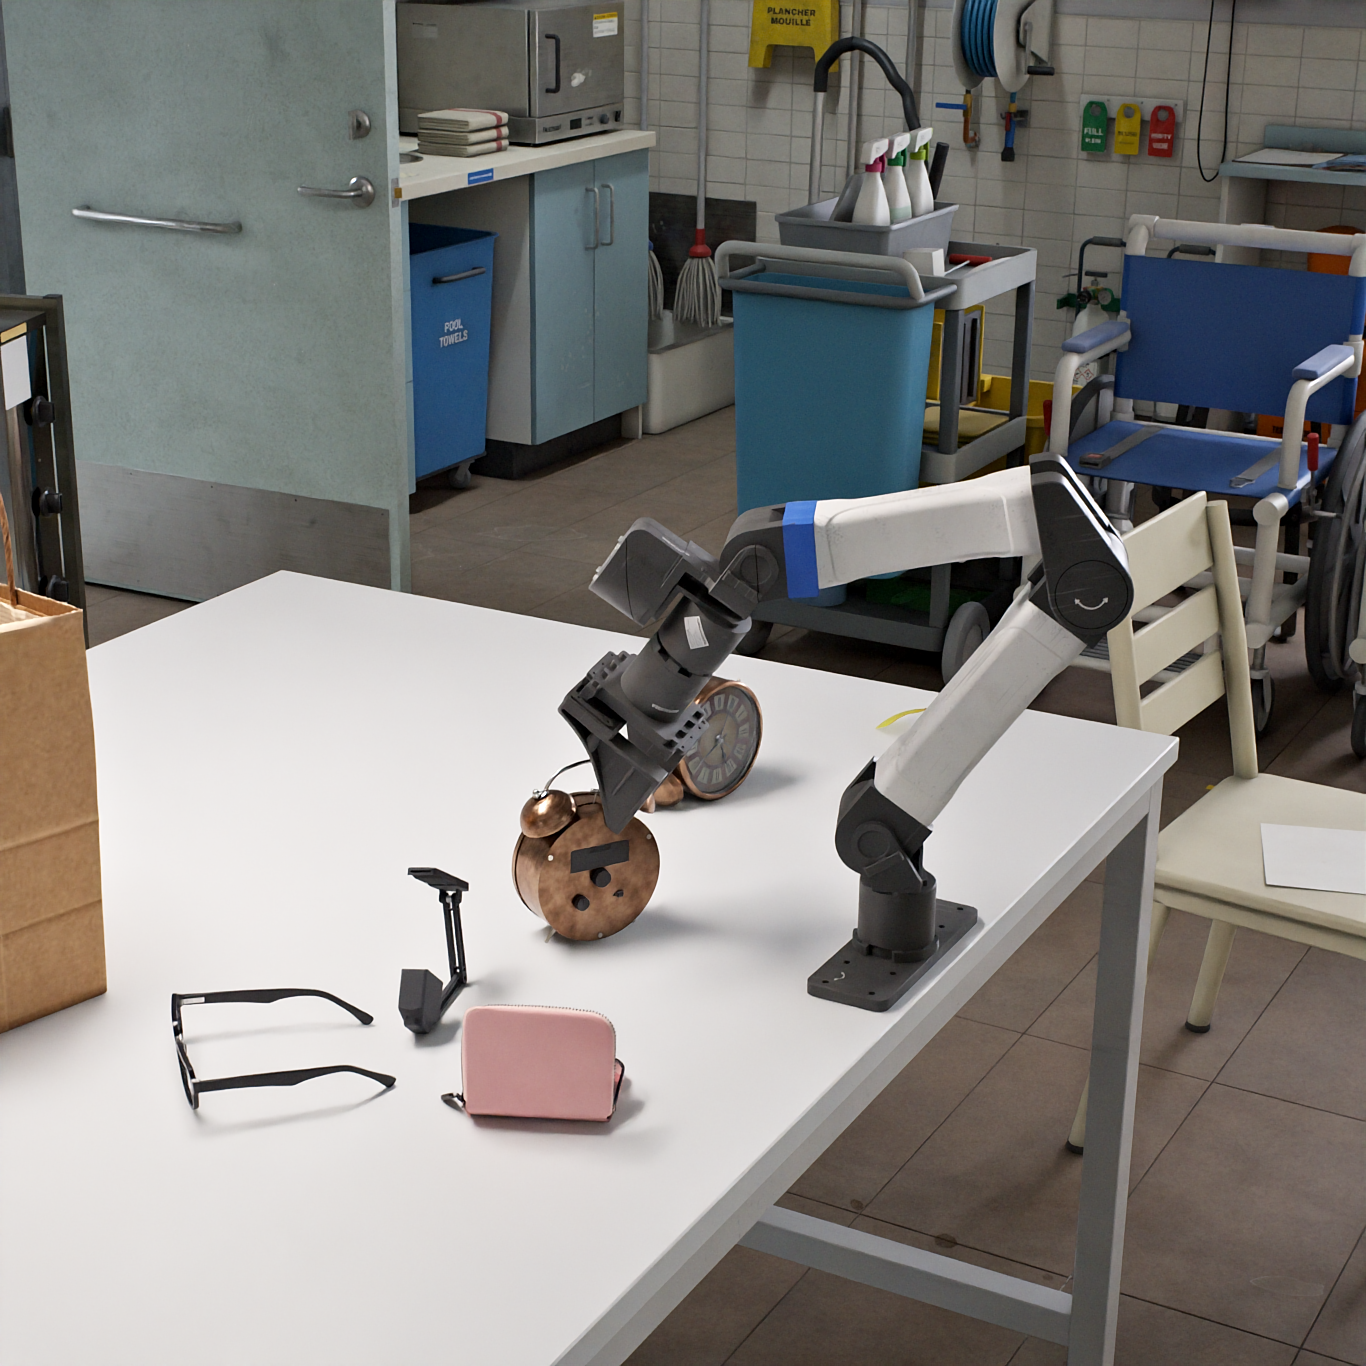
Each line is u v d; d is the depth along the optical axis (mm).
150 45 5301
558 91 6592
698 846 2193
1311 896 3186
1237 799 3497
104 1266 1554
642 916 2053
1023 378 5285
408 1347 1476
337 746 2416
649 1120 1734
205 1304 1516
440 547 6206
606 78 6869
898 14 7220
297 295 5322
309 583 2922
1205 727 5042
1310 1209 3303
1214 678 3522
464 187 6194
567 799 1960
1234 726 3562
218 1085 1714
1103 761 2402
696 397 7511
